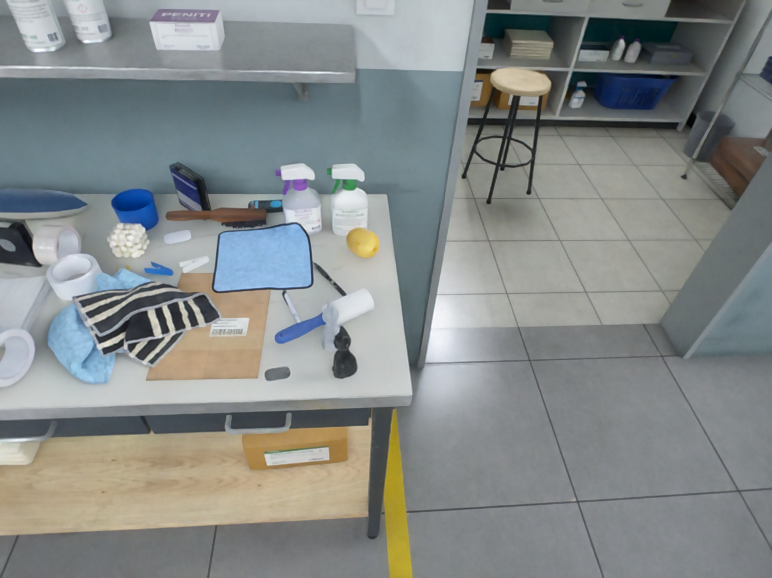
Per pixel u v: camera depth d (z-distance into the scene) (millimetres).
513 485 1706
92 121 1218
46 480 1412
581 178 3175
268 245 1232
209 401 914
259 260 1191
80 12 903
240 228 1278
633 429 1888
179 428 1023
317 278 1162
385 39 1137
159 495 1401
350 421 1054
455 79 1215
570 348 2158
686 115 3660
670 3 3416
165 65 884
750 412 1971
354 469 1488
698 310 2041
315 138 1297
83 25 918
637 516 1651
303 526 1573
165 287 1058
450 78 1212
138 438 1520
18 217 1237
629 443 1845
